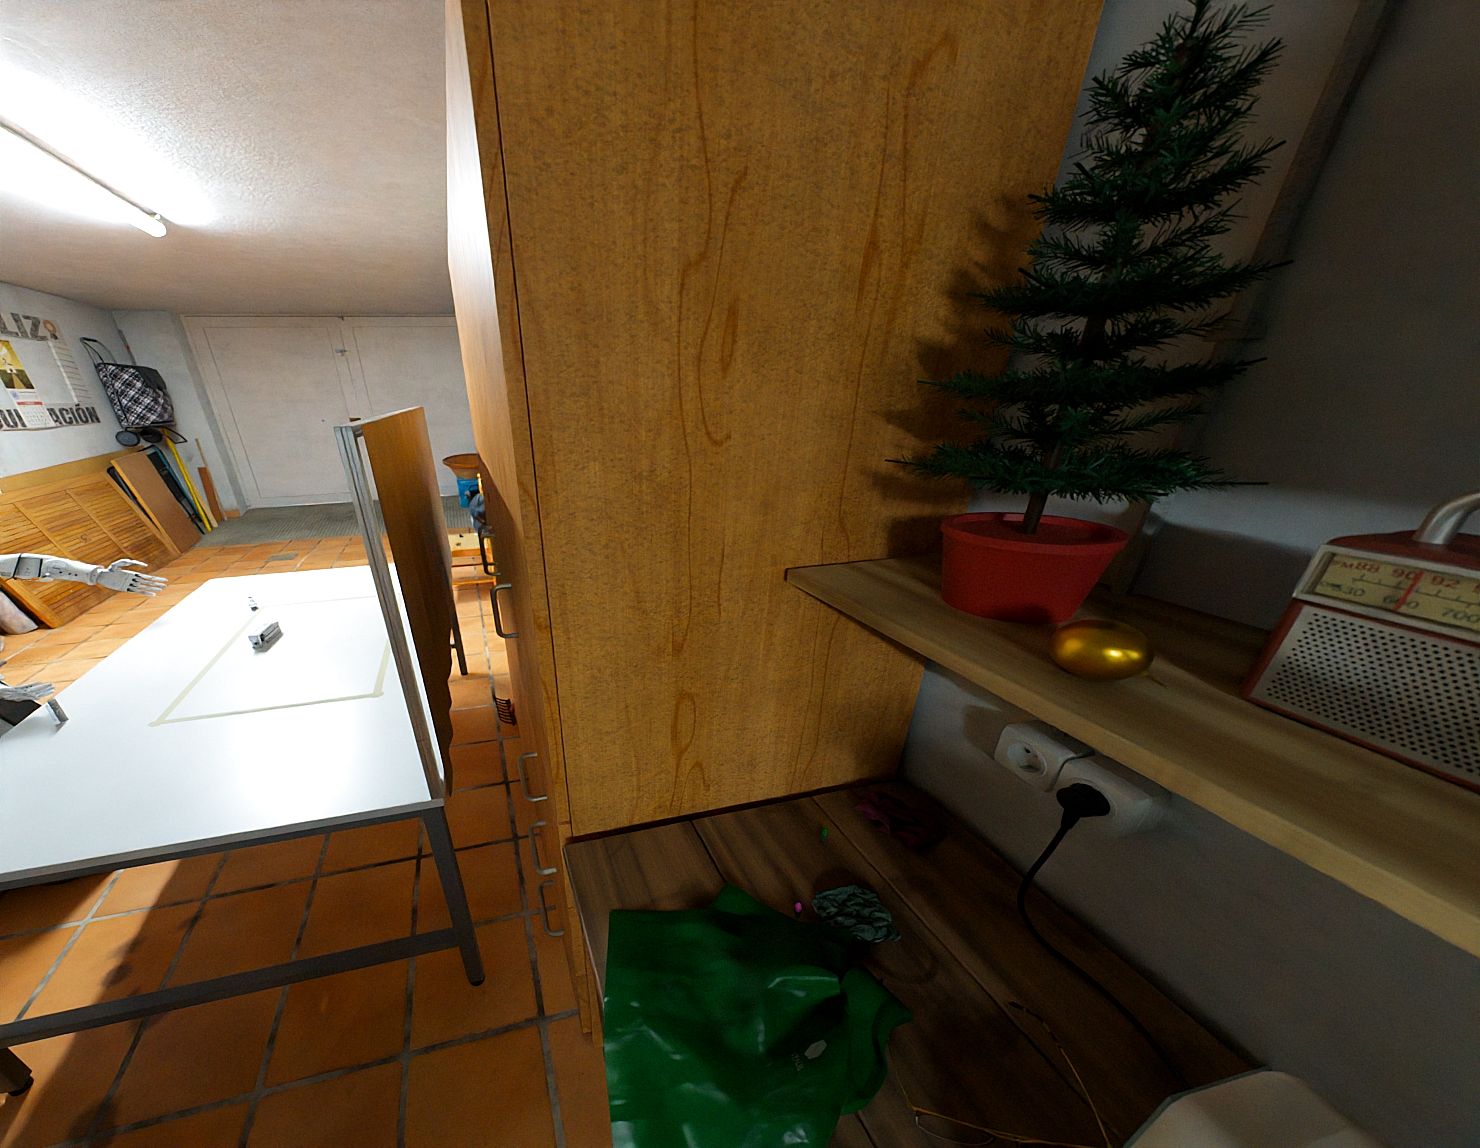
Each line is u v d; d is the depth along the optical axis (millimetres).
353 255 3250
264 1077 1059
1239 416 466
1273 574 462
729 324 541
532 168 451
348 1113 1001
